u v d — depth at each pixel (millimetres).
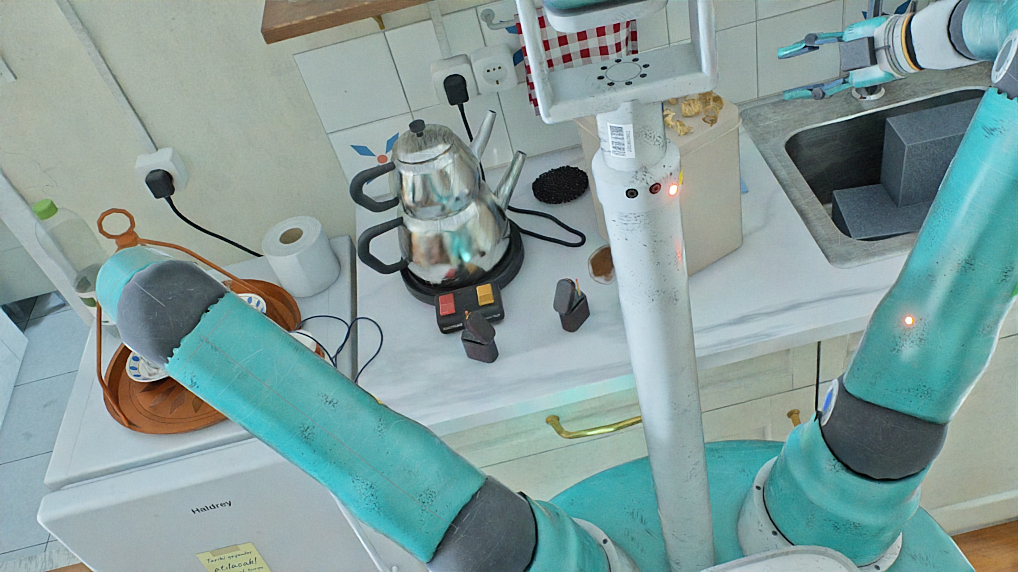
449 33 1432
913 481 811
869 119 1523
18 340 2945
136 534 1357
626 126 528
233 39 1390
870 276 1248
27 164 1482
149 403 1416
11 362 2871
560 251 1420
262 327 746
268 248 1490
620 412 1335
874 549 846
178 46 1384
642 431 1368
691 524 832
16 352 2914
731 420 1384
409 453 752
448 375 1276
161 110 1452
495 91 1477
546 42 1392
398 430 762
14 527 2431
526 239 1458
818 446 827
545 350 1272
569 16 524
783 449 881
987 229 669
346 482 747
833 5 1503
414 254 1335
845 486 815
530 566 815
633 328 656
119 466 1344
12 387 2836
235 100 1460
